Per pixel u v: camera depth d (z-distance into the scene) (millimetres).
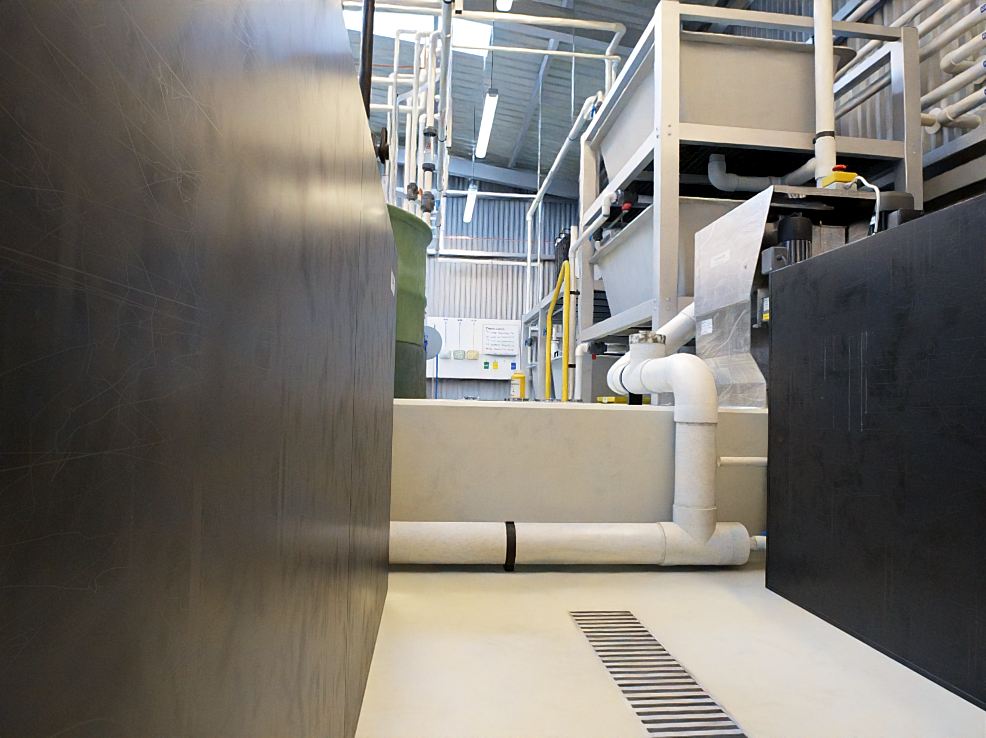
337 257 607
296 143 414
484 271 11162
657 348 2251
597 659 1175
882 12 3841
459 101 9062
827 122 2954
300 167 429
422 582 1644
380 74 8638
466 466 1866
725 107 3207
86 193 166
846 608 1328
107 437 182
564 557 1764
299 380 450
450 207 11144
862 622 1275
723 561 1809
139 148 195
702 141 3007
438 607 1449
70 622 163
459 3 3658
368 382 944
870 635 1250
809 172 3056
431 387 11023
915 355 1159
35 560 148
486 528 1765
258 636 354
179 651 239
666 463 1921
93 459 174
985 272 1008
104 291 177
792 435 1559
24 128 139
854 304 1337
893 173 3488
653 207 3196
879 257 1263
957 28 2929
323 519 570
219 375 279
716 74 3178
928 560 1109
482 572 1756
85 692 171
